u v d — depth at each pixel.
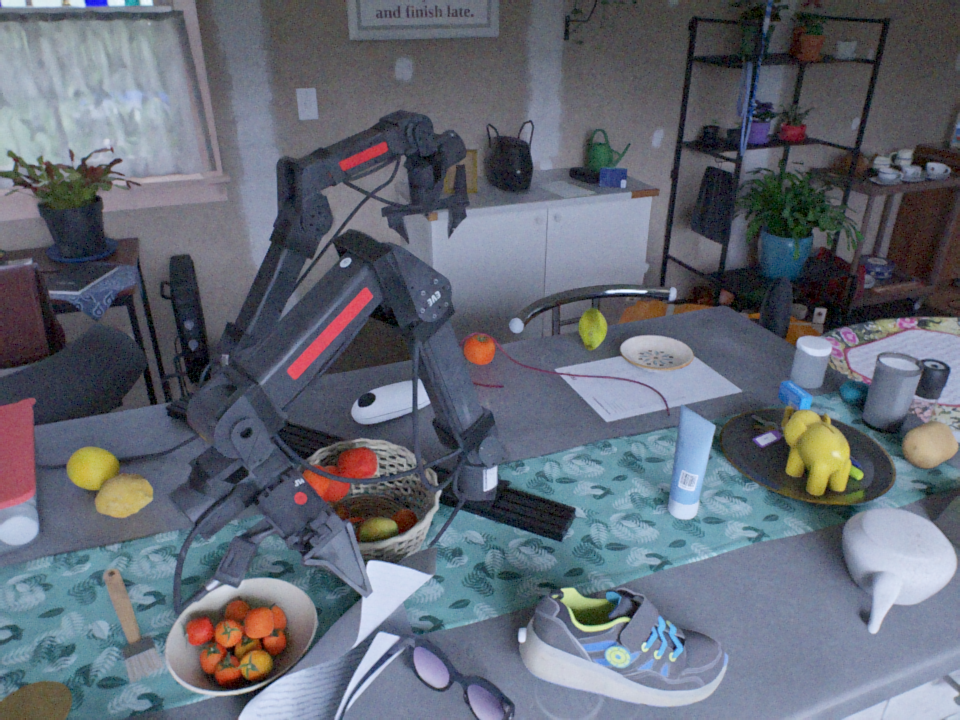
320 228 1.201
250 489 0.749
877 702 0.834
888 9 3.564
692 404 1.354
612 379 1.436
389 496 1.105
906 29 3.656
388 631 0.880
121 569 0.974
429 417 1.312
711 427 0.987
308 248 1.214
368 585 0.773
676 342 1.532
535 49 3.007
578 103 3.181
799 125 3.443
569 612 0.768
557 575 0.966
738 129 3.304
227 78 2.638
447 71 2.915
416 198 1.375
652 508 1.088
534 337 3.075
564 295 1.758
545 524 1.025
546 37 3.002
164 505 1.092
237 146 2.750
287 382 0.744
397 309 0.797
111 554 0.999
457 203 1.432
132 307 2.323
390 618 0.899
